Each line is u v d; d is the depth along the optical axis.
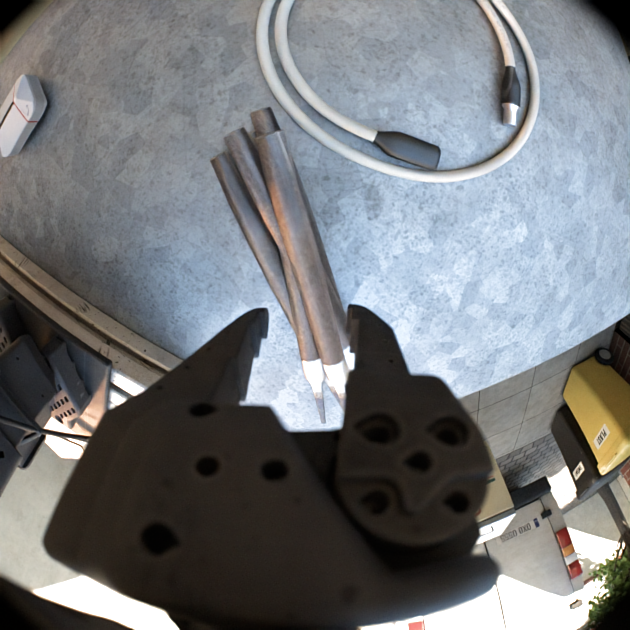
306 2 0.080
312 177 0.132
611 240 0.133
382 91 0.107
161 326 0.178
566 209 0.128
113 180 0.127
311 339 0.169
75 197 0.129
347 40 0.093
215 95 0.108
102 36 0.075
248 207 0.135
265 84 0.106
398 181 0.131
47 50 0.067
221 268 0.157
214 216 0.142
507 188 0.128
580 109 0.090
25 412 0.082
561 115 0.096
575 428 1.602
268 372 0.196
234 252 0.152
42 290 0.145
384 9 0.080
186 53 0.093
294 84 0.103
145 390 0.056
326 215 0.142
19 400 0.084
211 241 0.149
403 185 0.132
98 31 0.072
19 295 0.117
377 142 0.114
